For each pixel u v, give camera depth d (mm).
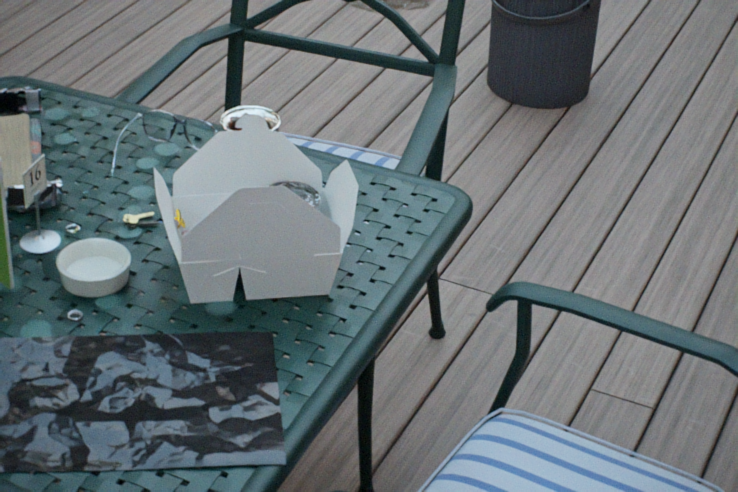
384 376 3049
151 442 1752
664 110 4087
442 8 4584
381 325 1975
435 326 3145
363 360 1919
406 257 2114
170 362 1884
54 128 2385
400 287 2050
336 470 2801
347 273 2077
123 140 2362
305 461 2819
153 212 2176
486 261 3418
